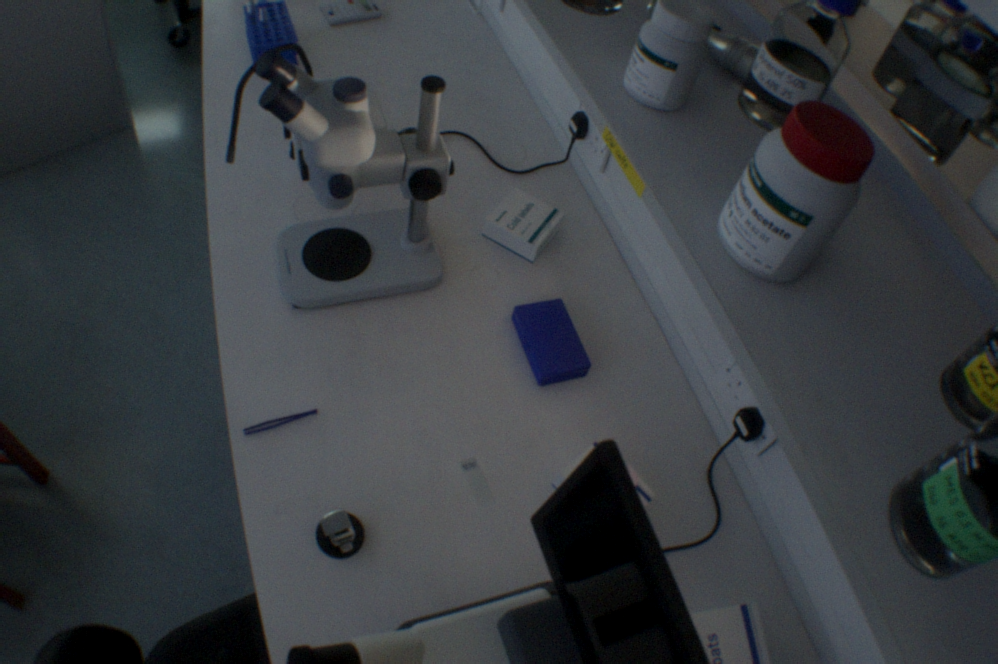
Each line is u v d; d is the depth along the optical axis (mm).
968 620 391
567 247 1261
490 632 495
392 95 1445
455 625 494
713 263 545
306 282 1075
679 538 961
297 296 1057
